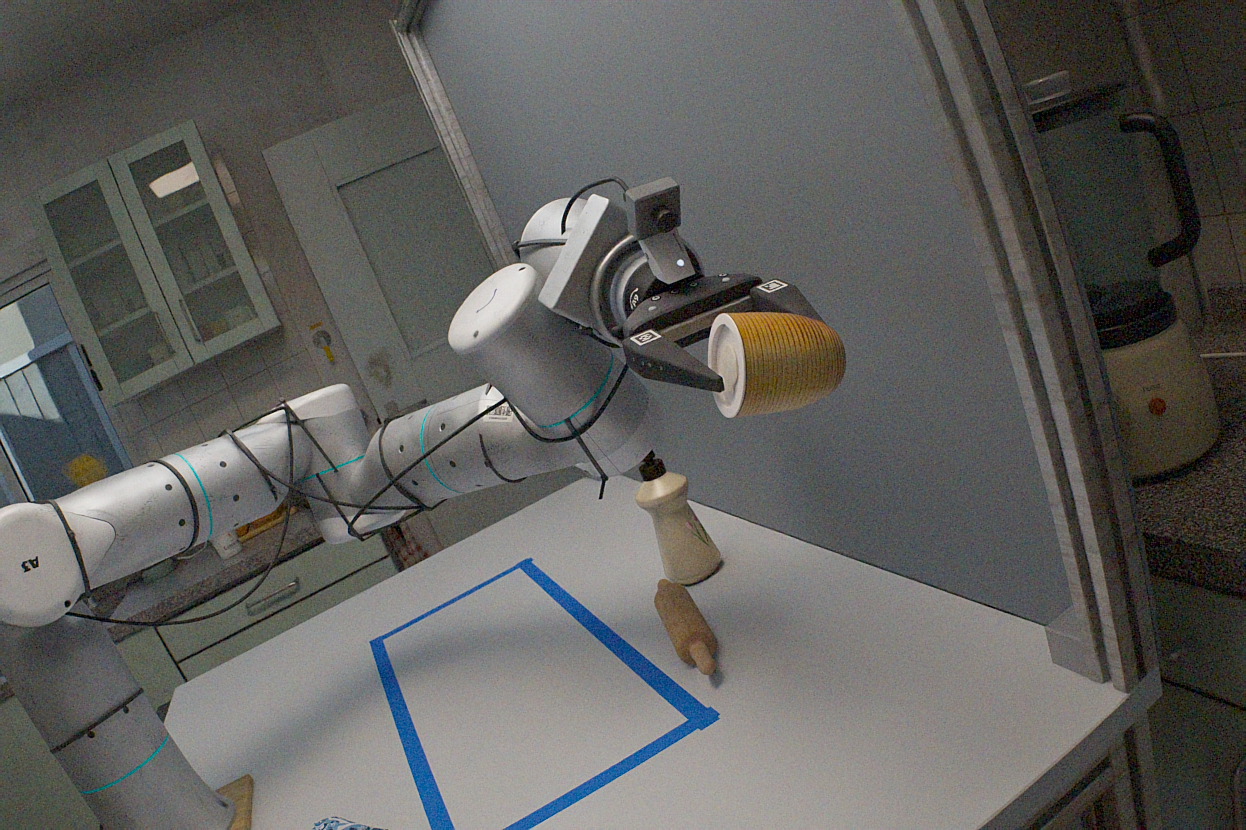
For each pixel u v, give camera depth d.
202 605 2.280
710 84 0.772
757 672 0.813
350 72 2.833
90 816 2.181
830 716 0.702
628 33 0.855
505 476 0.877
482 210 1.574
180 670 2.275
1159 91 1.054
